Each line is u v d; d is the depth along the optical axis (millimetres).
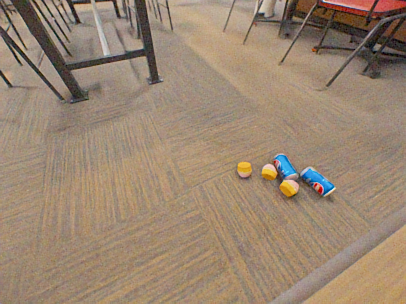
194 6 2915
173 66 1500
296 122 1016
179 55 1646
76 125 1024
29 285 543
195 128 994
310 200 709
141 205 705
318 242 610
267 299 515
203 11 2694
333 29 2070
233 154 868
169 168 819
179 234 633
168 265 572
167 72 1431
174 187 755
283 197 719
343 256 580
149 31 1080
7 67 1529
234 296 520
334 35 1938
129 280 548
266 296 519
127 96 1213
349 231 632
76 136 965
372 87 1246
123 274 558
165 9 2807
